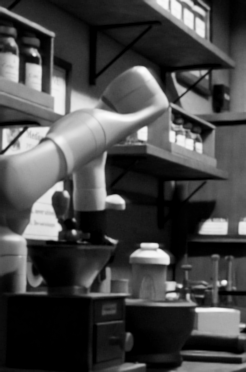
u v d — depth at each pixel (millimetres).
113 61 2527
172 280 3145
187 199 3004
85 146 1567
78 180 2064
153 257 2090
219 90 3582
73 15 2460
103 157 2064
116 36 2655
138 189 2872
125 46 2792
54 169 1497
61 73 2359
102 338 1275
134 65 2857
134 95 1741
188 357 1555
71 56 2445
